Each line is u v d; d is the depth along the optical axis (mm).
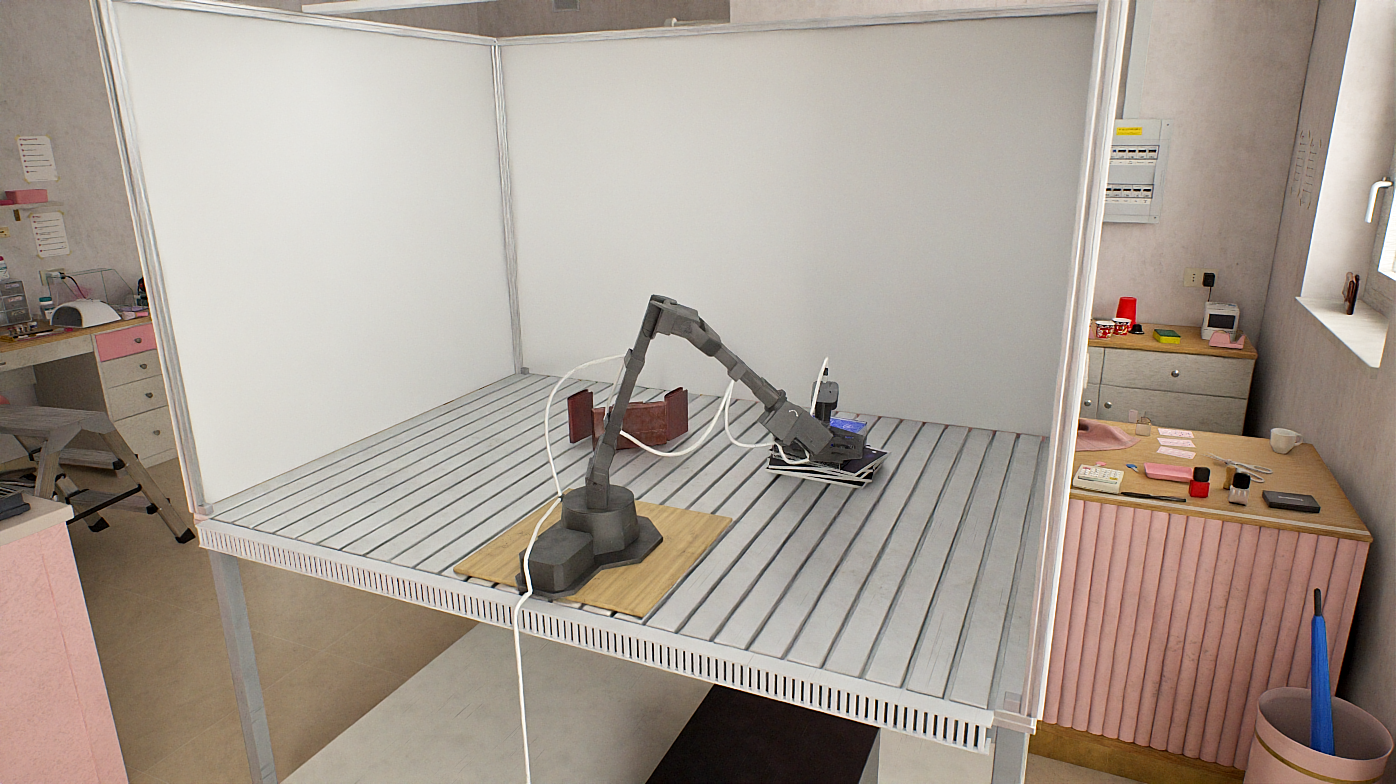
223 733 2438
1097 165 881
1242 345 3202
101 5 1411
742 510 1656
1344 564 1889
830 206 2087
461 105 2253
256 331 1765
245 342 1745
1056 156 1857
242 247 1716
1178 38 3345
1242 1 3234
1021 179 1897
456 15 6835
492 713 2152
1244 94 3307
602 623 1292
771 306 2218
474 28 7044
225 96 1648
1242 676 2038
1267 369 3292
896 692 1128
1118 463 2269
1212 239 3476
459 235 2300
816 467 1782
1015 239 1935
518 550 1492
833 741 1790
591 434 2068
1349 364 2319
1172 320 3612
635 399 2334
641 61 2186
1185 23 3323
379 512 1668
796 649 1217
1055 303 1936
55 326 4026
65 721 1868
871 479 1755
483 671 2318
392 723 2121
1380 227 2755
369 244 2017
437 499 1723
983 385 2050
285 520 1639
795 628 1268
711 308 2289
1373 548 1991
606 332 2444
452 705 2184
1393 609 1836
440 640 2866
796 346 2219
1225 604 2015
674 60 2150
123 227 4654
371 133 1986
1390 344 2034
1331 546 1891
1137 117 3444
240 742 2401
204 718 2501
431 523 1619
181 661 2771
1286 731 1870
